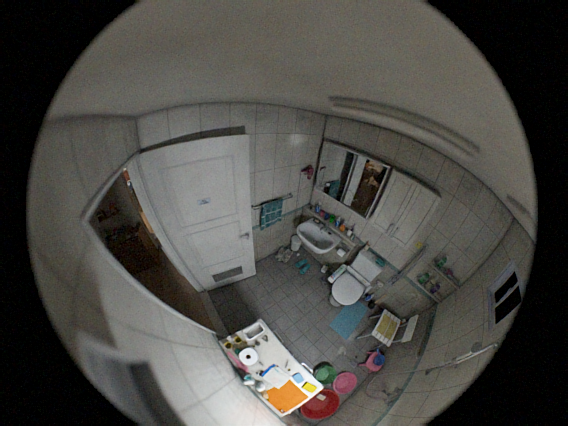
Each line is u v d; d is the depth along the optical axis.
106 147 0.234
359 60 0.125
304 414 0.484
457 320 0.391
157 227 0.995
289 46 0.127
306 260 2.491
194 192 1.020
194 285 1.654
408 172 1.080
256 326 0.985
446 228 0.839
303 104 0.938
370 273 1.615
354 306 1.801
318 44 0.110
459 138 0.168
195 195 1.038
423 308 1.085
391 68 0.107
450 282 0.723
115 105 0.165
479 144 0.100
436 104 0.126
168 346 0.252
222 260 1.623
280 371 0.675
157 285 1.668
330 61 0.160
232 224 1.403
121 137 0.354
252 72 0.263
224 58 0.161
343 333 1.466
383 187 1.349
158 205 0.892
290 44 0.121
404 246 1.162
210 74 0.239
